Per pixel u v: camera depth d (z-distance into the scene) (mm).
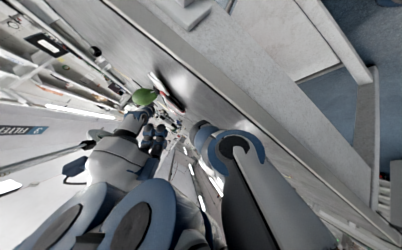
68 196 1553
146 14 105
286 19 413
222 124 217
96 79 2275
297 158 151
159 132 196
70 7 150
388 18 356
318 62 468
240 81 177
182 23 147
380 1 290
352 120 743
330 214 1084
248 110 130
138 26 102
